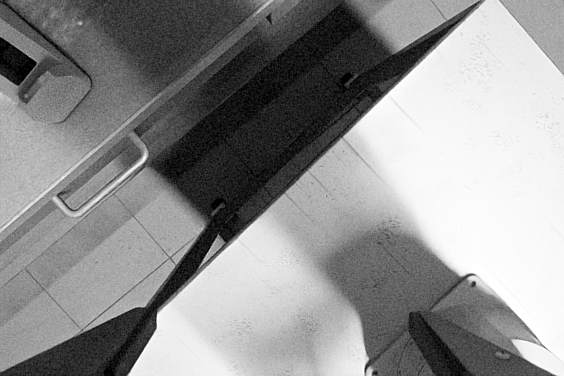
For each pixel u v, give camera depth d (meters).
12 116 0.376
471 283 0.430
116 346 0.101
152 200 1.252
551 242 0.427
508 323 0.391
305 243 0.422
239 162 1.244
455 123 0.412
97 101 0.376
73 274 1.271
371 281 0.428
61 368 0.089
